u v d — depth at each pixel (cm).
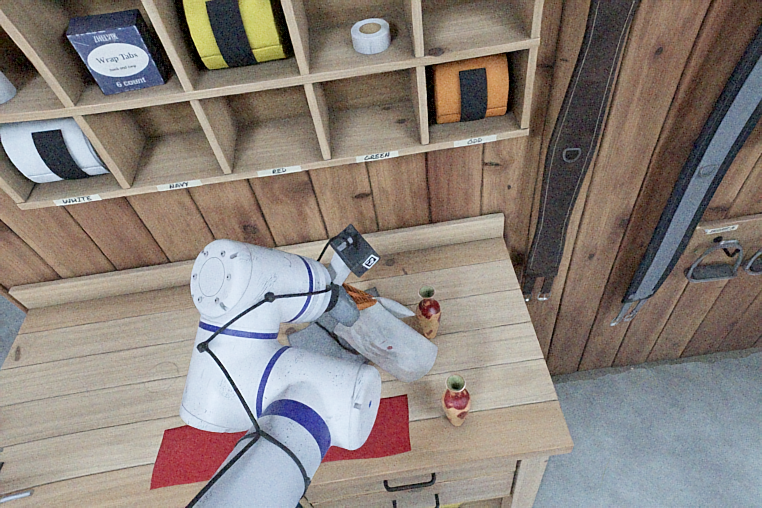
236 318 61.7
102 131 84.5
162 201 112.8
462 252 128.9
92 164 88.5
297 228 123.4
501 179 118.9
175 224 118.2
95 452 105.8
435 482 117.2
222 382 63.2
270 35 75.2
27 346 124.1
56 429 109.9
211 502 46.9
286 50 82.6
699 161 112.5
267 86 78.8
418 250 130.7
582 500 172.1
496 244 129.4
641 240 142.0
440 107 87.3
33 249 119.5
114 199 110.9
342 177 113.0
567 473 177.7
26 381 118.1
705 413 186.1
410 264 128.1
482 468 112.9
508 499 137.8
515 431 99.7
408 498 123.1
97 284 127.1
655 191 128.0
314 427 56.6
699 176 115.5
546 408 101.9
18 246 118.1
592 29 87.1
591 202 128.3
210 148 95.8
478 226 126.8
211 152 95.0
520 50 84.1
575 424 187.7
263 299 64.4
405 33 83.0
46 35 75.4
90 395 114.0
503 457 97.7
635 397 191.9
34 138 84.9
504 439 98.9
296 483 52.2
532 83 83.9
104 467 103.7
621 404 190.8
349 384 60.2
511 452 97.3
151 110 95.3
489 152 112.5
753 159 123.7
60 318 128.4
